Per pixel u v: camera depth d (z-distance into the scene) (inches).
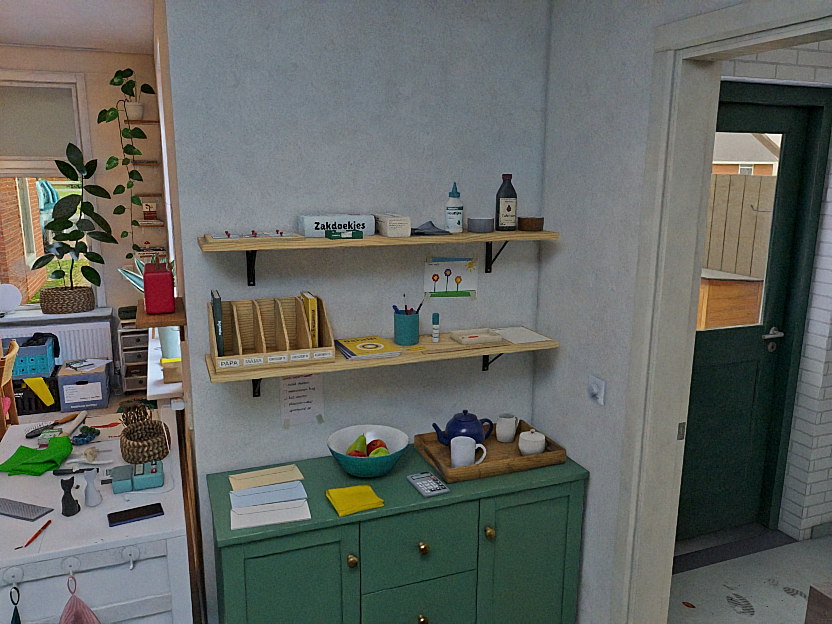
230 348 82.78
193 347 82.03
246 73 77.89
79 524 75.25
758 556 126.52
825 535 133.48
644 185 74.19
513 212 88.75
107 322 213.68
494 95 89.59
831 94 117.71
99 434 98.83
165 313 84.97
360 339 87.67
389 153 85.99
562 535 88.03
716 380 126.35
